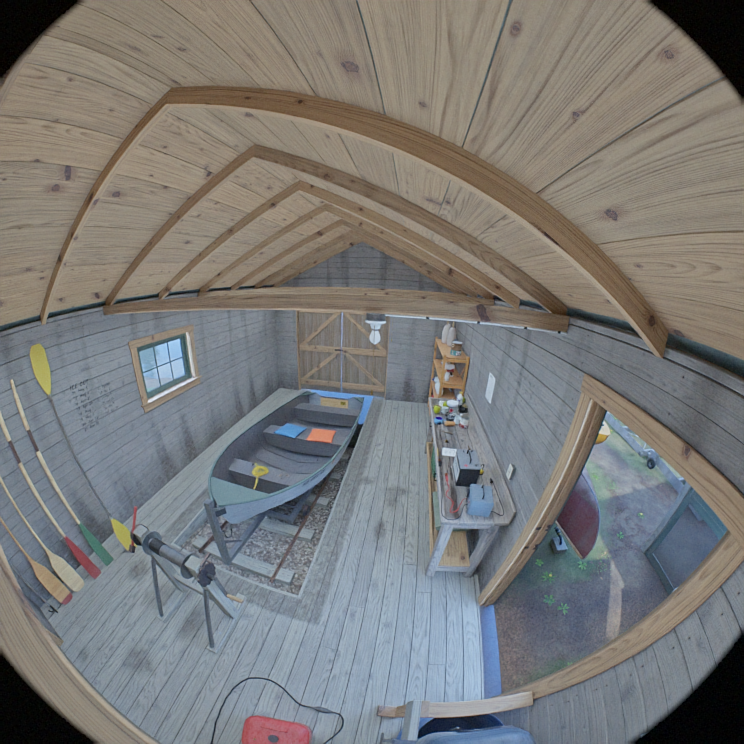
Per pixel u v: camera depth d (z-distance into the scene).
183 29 0.178
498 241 1.031
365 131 0.531
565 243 0.527
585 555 1.369
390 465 3.555
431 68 0.271
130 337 2.180
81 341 1.577
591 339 0.988
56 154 0.359
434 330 5.041
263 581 1.865
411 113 0.452
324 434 3.719
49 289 0.977
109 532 1.678
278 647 1.204
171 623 1.124
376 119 0.514
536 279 1.169
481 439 2.549
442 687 0.901
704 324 0.304
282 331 5.614
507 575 1.373
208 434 3.621
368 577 1.924
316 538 2.538
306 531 2.559
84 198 0.715
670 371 0.497
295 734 0.475
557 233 0.524
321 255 4.801
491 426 2.402
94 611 0.832
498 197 0.531
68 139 0.354
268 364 5.439
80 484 1.468
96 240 1.068
